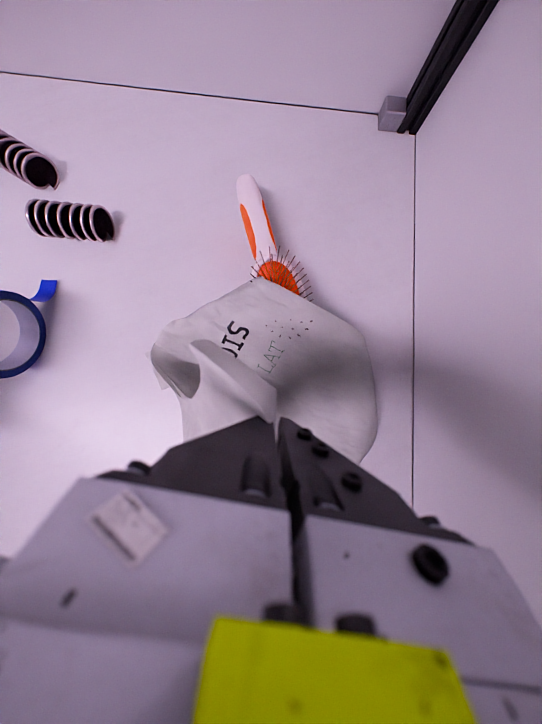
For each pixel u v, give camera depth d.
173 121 0.369
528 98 0.219
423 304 0.343
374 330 0.358
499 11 0.253
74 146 0.358
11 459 0.319
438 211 0.325
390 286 0.365
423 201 0.357
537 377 0.198
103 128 0.362
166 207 0.357
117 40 0.321
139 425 0.331
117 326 0.340
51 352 0.333
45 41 0.326
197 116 0.371
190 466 0.063
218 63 0.337
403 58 0.322
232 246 0.358
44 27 0.313
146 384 0.336
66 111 0.361
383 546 0.051
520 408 0.209
